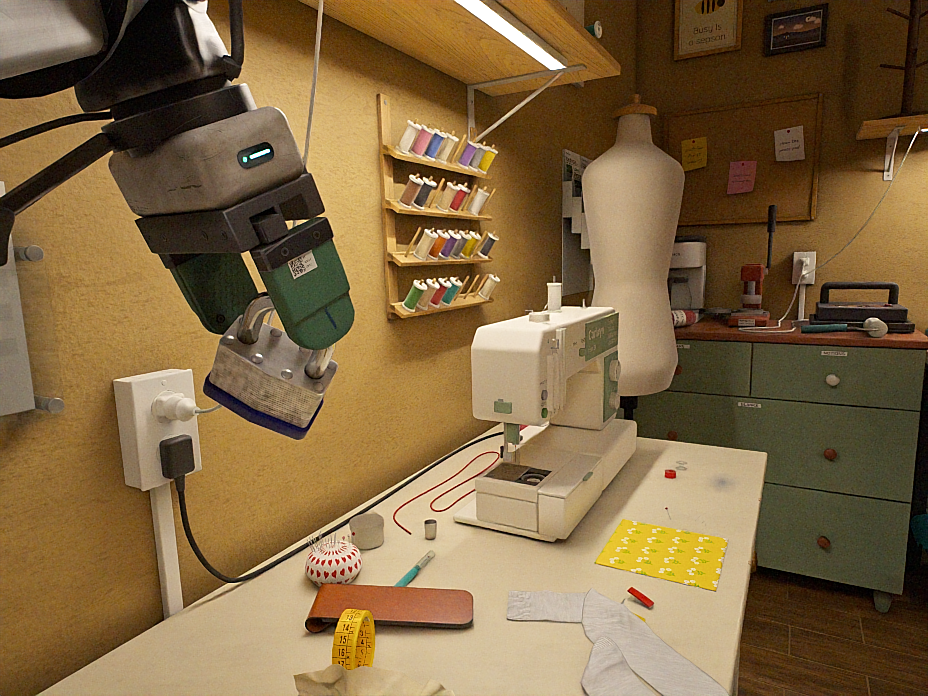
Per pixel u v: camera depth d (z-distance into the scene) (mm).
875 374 1726
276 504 809
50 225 546
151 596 655
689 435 2008
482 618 634
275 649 592
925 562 2119
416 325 1085
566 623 621
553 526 777
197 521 701
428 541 809
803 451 1847
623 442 1014
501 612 644
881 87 1989
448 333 1187
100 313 590
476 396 809
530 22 884
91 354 585
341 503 928
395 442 1047
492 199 1323
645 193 1270
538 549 779
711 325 2102
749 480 994
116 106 268
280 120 276
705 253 2275
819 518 1854
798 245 2173
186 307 673
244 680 549
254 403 356
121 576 624
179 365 669
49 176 255
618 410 2114
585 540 801
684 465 1072
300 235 283
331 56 854
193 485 694
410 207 981
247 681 548
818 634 1750
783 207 2172
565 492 774
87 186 573
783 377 1843
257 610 659
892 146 1995
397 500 949
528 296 1532
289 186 283
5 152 512
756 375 1879
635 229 1292
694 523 842
